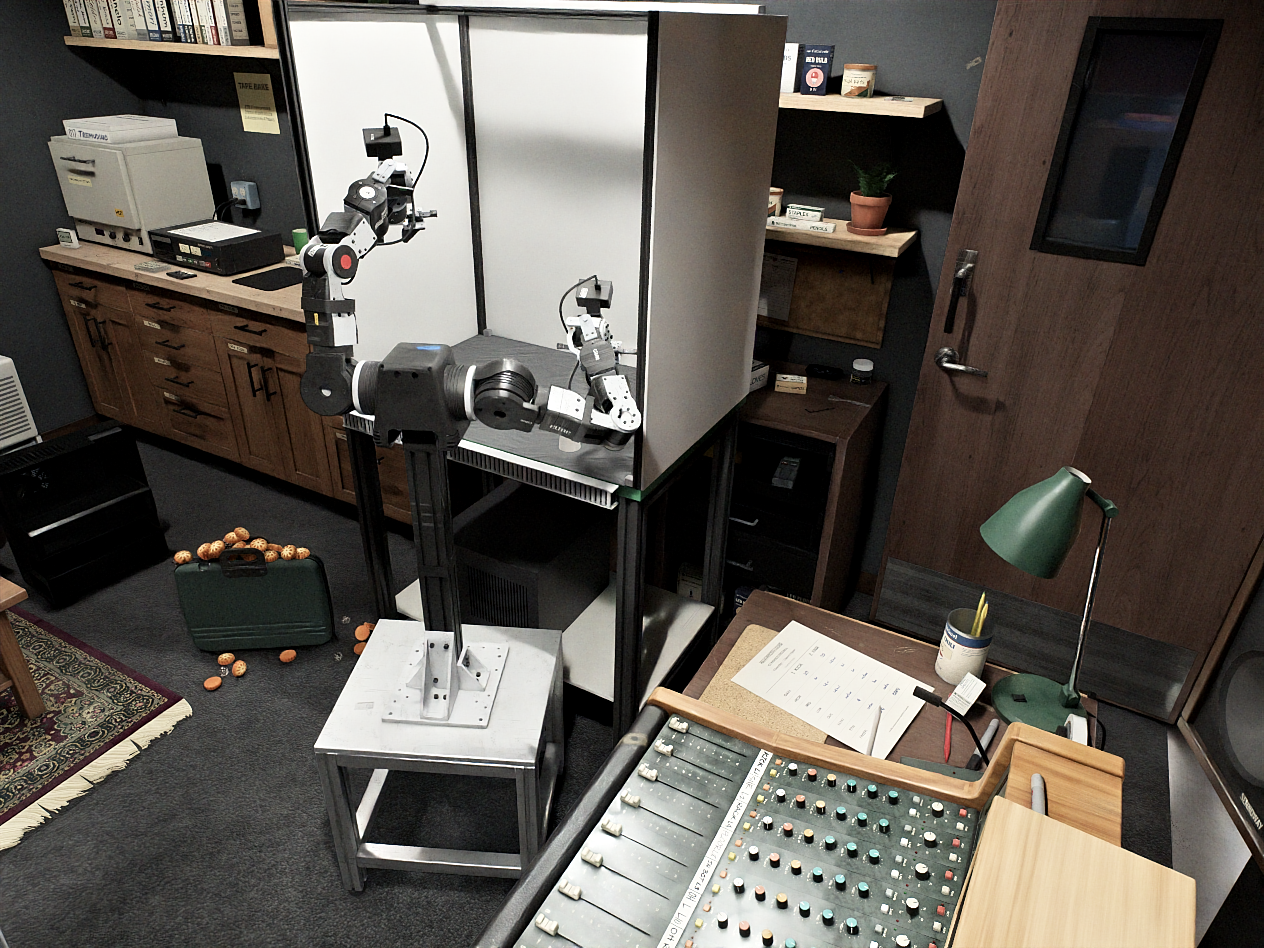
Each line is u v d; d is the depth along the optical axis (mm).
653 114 1381
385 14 1920
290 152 3389
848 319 2551
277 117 3345
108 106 3568
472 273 2435
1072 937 603
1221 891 1945
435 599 1683
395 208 1584
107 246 3503
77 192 3381
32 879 1905
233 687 2456
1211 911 1900
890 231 2332
